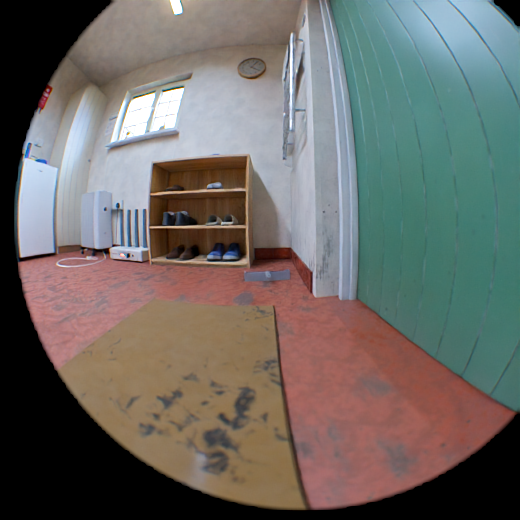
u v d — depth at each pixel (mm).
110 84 1261
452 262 296
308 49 811
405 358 326
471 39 135
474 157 234
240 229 1578
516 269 151
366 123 625
